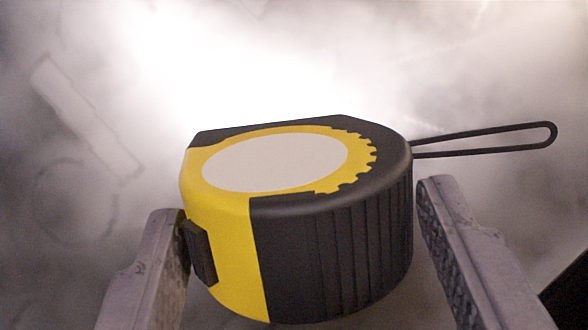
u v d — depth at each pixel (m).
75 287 0.237
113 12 0.226
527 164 0.225
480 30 0.221
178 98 0.228
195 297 0.235
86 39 0.227
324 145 0.143
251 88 0.227
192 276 0.235
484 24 0.221
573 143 0.224
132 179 0.232
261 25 0.224
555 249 0.228
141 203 0.233
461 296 0.104
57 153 0.232
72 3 0.226
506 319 0.090
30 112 0.231
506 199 0.227
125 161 0.231
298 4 0.223
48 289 0.237
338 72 0.225
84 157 0.232
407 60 0.224
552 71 0.222
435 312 0.232
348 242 0.116
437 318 0.232
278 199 0.111
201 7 0.225
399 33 0.223
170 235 0.127
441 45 0.223
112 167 0.232
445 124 0.225
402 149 0.132
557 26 0.220
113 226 0.234
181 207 0.232
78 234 0.235
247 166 0.135
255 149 0.148
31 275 0.237
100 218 0.234
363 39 0.223
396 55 0.224
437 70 0.223
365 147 0.137
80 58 0.228
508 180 0.226
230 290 0.128
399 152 0.130
